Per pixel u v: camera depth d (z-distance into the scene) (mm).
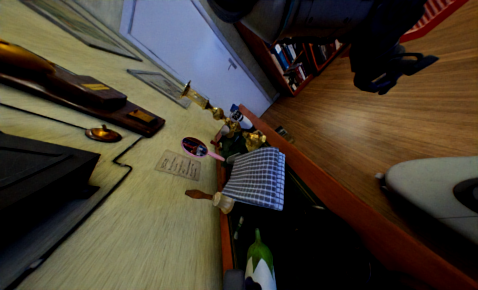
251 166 276
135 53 1199
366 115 937
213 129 1090
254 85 1815
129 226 248
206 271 278
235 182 303
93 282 191
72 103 352
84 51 630
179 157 488
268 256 193
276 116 1813
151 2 1169
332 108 1170
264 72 1738
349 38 189
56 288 178
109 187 273
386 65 200
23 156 181
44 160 188
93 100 382
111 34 1130
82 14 962
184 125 743
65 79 355
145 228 260
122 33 1222
